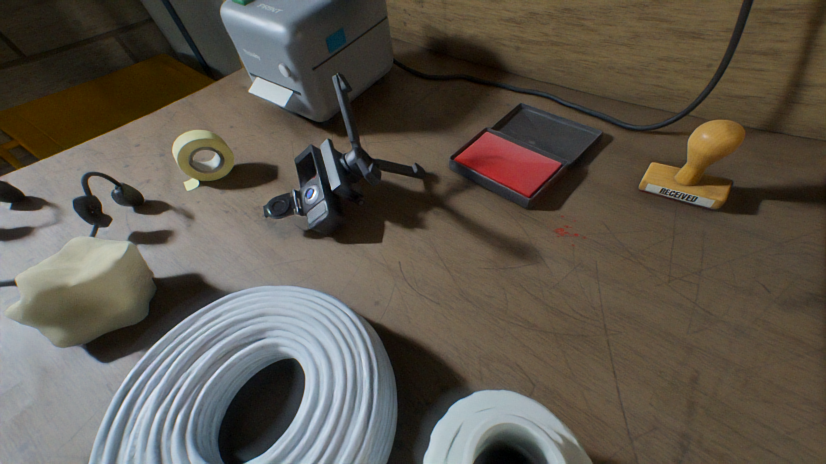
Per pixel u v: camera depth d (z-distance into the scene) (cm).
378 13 49.6
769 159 40.2
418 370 30.1
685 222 36.5
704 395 27.6
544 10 47.5
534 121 47.7
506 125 47.8
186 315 35.5
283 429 28.6
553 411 27.5
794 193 37.4
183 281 37.9
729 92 42.1
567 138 45.1
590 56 47.4
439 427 21.9
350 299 34.7
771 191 37.8
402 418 28.1
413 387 29.3
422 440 27.1
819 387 27.7
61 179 49.0
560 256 35.4
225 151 45.4
